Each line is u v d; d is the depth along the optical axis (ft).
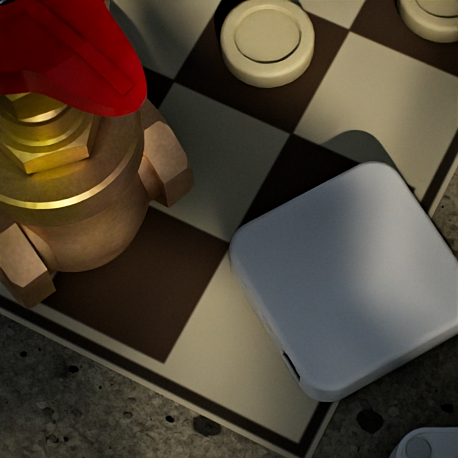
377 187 1.531
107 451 1.479
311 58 1.656
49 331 1.535
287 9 1.654
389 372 1.505
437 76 1.651
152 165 1.470
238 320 1.533
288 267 1.493
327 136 1.622
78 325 1.536
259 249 1.506
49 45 1.102
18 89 1.123
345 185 1.535
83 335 1.531
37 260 1.437
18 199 1.330
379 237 1.502
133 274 1.559
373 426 1.481
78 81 1.092
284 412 1.489
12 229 1.416
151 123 1.458
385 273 1.483
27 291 1.453
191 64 1.667
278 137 1.624
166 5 1.702
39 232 1.436
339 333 1.461
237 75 1.645
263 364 1.512
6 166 1.342
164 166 1.475
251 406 1.493
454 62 1.658
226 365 1.513
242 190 1.597
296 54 1.629
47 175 1.337
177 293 1.548
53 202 1.328
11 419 1.496
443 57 1.661
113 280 1.557
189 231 1.578
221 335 1.527
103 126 1.356
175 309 1.541
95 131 1.344
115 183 1.350
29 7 1.113
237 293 1.546
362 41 1.673
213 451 1.476
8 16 1.112
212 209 1.589
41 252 1.451
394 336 1.462
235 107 1.642
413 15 1.647
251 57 1.634
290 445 1.474
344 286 1.477
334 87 1.649
